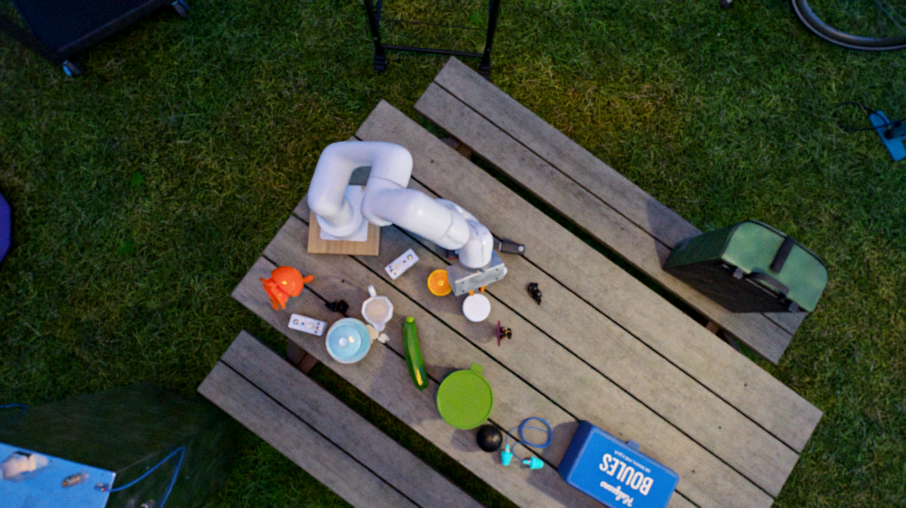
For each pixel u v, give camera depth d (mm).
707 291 1649
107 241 2059
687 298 1703
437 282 1335
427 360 1341
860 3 2356
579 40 2255
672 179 2209
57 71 2123
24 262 2012
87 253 2044
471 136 1730
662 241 1722
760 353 1697
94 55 2146
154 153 2110
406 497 1592
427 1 2250
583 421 1324
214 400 1589
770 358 1693
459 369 1334
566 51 2255
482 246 1074
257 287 1342
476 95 1748
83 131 2098
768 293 1362
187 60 2153
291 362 1643
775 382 1381
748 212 2207
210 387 1593
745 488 1344
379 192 951
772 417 1370
